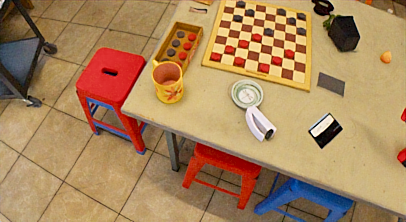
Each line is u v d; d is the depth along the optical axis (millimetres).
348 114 531
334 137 524
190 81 805
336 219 658
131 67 1230
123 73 1229
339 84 577
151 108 808
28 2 2701
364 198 404
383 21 577
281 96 656
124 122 1277
